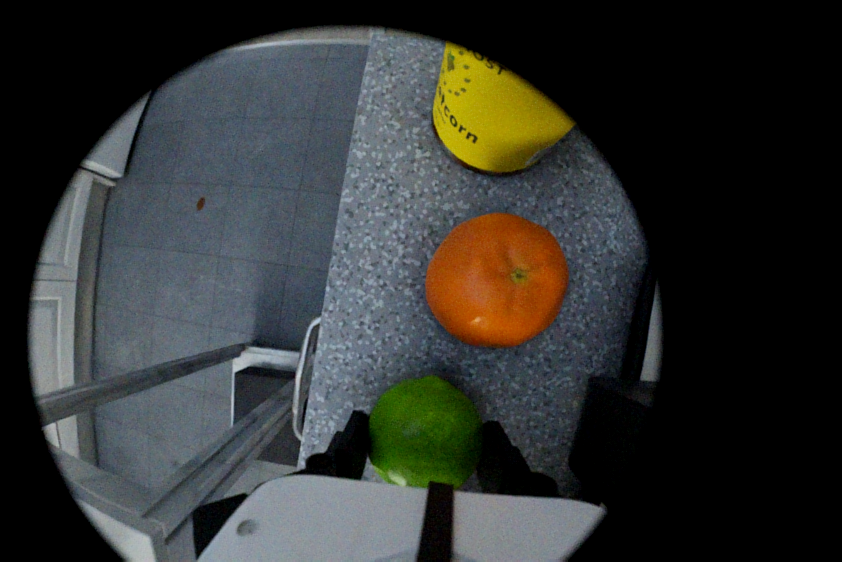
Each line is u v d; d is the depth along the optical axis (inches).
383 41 5.62
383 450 4.70
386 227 6.15
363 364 6.55
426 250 6.08
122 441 51.48
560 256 4.03
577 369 5.88
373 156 6.01
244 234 43.35
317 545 2.11
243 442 13.18
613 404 2.94
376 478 6.81
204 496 9.76
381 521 2.34
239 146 41.94
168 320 46.84
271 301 43.89
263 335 44.68
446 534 2.06
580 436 3.49
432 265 4.91
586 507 2.22
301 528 2.29
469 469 4.52
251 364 39.14
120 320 48.38
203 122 42.29
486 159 5.13
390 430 4.65
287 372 37.54
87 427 50.85
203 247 44.53
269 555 2.02
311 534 2.22
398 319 6.33
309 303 43.09
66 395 15.20
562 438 6.08
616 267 5.50
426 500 2.51
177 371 26.78
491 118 3.99
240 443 13.05
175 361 27.27
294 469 46.50
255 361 39.00
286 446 35.41
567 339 5.85
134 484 9.06
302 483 2.90
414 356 6.36
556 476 6.18
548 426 6.10
